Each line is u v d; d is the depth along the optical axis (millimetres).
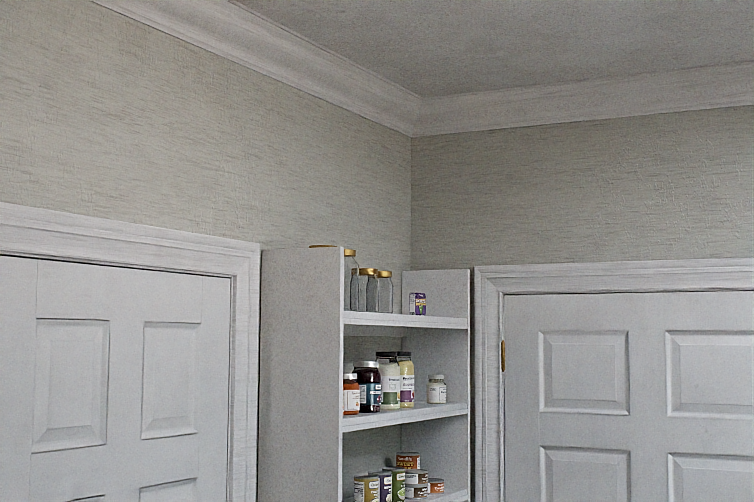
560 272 3210
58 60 2043
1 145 1905
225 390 2506
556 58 2933
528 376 3250
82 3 2110
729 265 2978
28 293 1952
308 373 2564
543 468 3210
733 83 2985
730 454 2951
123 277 2193
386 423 2745
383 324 2750
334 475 2505
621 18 2569
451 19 2586
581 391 3169
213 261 2459
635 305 3113
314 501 2525
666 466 3031
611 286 3142
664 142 3114
